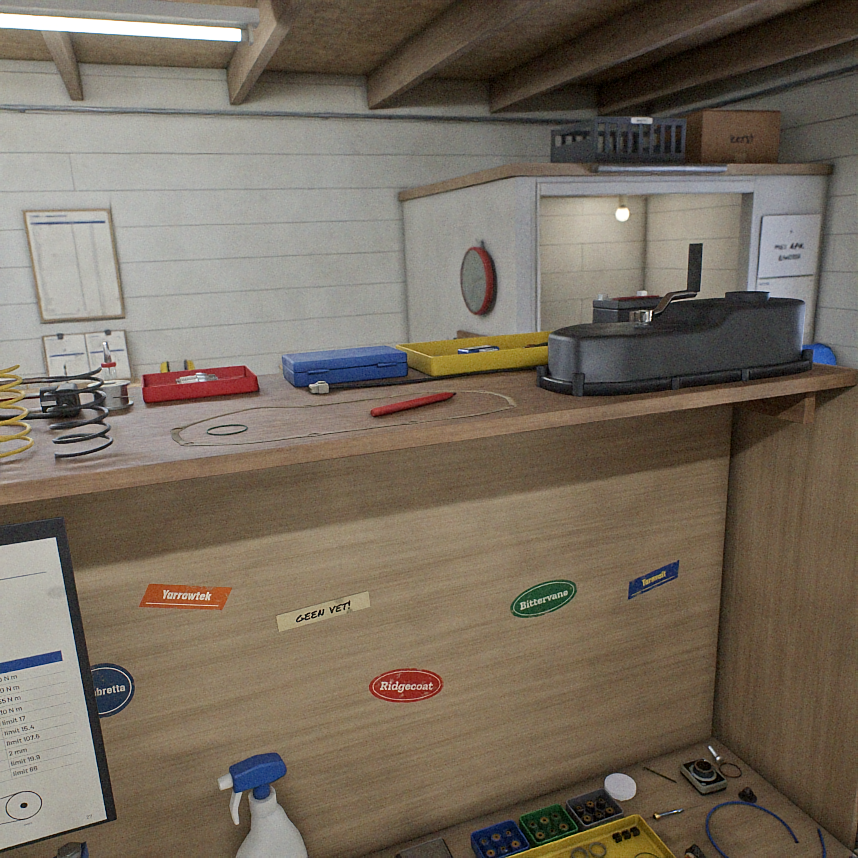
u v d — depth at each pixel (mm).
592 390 886
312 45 2739
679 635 1257
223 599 942
